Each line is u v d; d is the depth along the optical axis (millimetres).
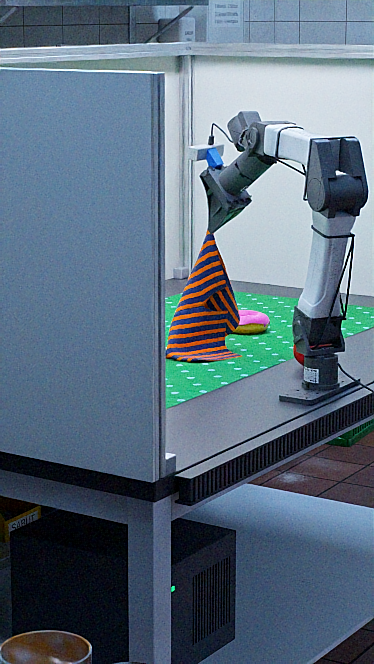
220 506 3757
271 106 3711
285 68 3671
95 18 4856
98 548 2823
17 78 2230
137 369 2204
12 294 2310
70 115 2189
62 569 2855
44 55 3311
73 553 2833
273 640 2965
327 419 2618
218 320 3041
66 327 2263
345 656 3452
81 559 2824
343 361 2985
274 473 4799
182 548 2824
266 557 3410
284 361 2981
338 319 2714
